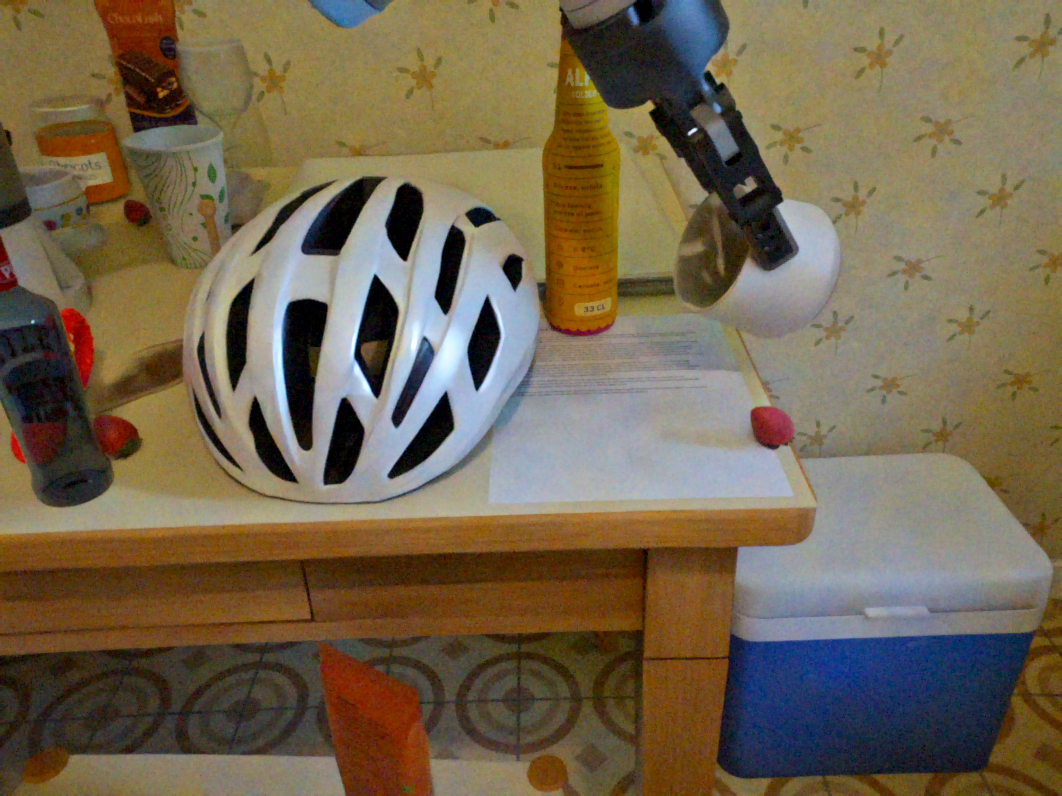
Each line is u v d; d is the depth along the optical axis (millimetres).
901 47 1064
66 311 613
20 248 686
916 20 1050
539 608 576
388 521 492
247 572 560
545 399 595
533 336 560
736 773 1203
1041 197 1155
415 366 470
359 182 574
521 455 539
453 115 1099
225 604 573
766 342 1256
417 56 1065
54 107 930
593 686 1345
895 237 1180
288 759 709
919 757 1191
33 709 1358
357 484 488
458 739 1274
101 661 1431
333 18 455
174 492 521
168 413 598
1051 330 1249
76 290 725
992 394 1299
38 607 572
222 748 1280
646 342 662
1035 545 1078
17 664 1436
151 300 758
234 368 484
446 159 1035
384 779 549
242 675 1392
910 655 1093
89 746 1296
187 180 770
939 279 1210
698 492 502
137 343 689
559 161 611
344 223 551
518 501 500
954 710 1146
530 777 682
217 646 1446
